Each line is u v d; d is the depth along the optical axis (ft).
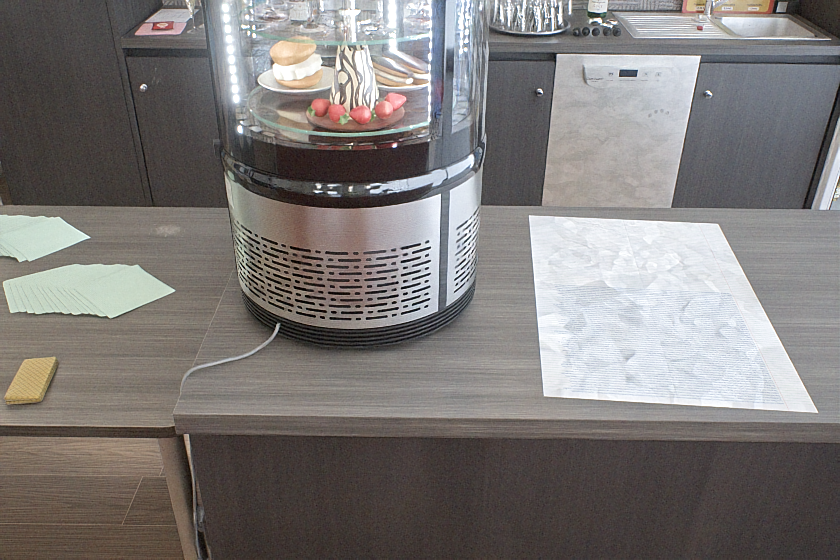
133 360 5.192
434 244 4.352
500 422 4.119
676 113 10.877
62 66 10.633
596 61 10.505
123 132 11.127
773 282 5.298
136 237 6.657
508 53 10.623
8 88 10.804
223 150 4.343
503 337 4.726
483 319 4.889
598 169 11.335
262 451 4.338
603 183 11.452
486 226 5.968
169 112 10.956
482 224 5.996
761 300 5.103
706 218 6.114
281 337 4.707
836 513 4.551
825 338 4.743
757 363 4.523
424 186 4.100
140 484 7.506
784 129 10.990
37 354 5.240
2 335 5.422
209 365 4.416
